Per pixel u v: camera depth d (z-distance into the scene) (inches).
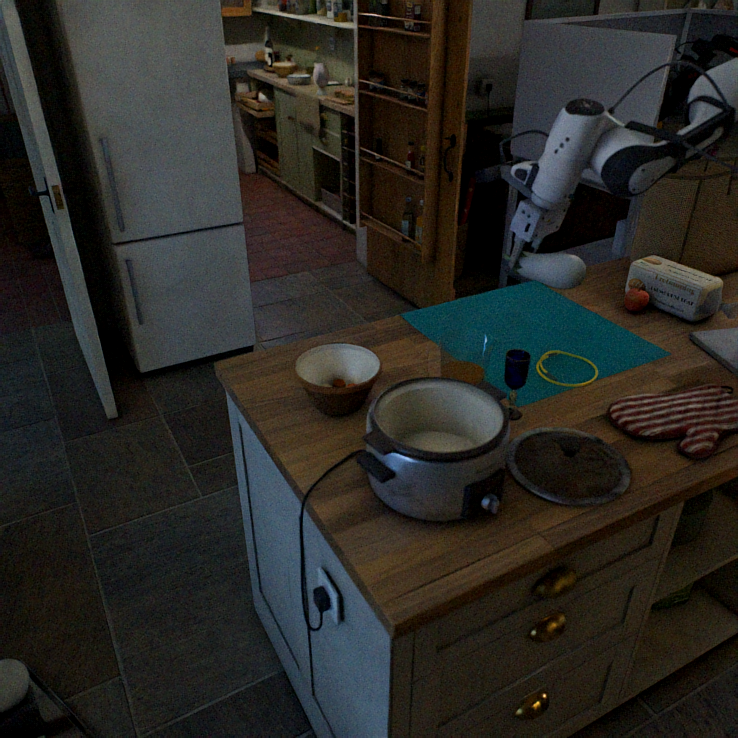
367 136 154.10
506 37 163.60
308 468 53.66
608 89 118.99
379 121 150.76
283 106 217.73
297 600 63.93
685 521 66.37
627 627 61.68
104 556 93.20
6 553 93.83
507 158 158.29
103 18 99.99
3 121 217.39
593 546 52.13
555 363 67.27
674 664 73.10
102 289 144.41
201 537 96.11
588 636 59.28
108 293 142.67
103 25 100.38
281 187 236.74
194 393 127.44
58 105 125.06
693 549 67.98
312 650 64.93
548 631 52.67
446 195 136.66
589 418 59.40
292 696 75.71
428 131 130.66
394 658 45.17
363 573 44.61
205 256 124.39
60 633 82.87
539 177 52.26
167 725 73.16
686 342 70.90
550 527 48.17
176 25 104.92
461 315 76.21
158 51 105.36
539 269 56.52
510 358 56.25
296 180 223.28
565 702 63.53
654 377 65.11
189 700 75.38
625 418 57.62
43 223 192.01
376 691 49.21
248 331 136.16
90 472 108.19
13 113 225.06
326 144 195.59
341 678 58.08
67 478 107.00
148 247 118.56
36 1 116.62
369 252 170.86
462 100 124.76
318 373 62.61
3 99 222.02
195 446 113.76
